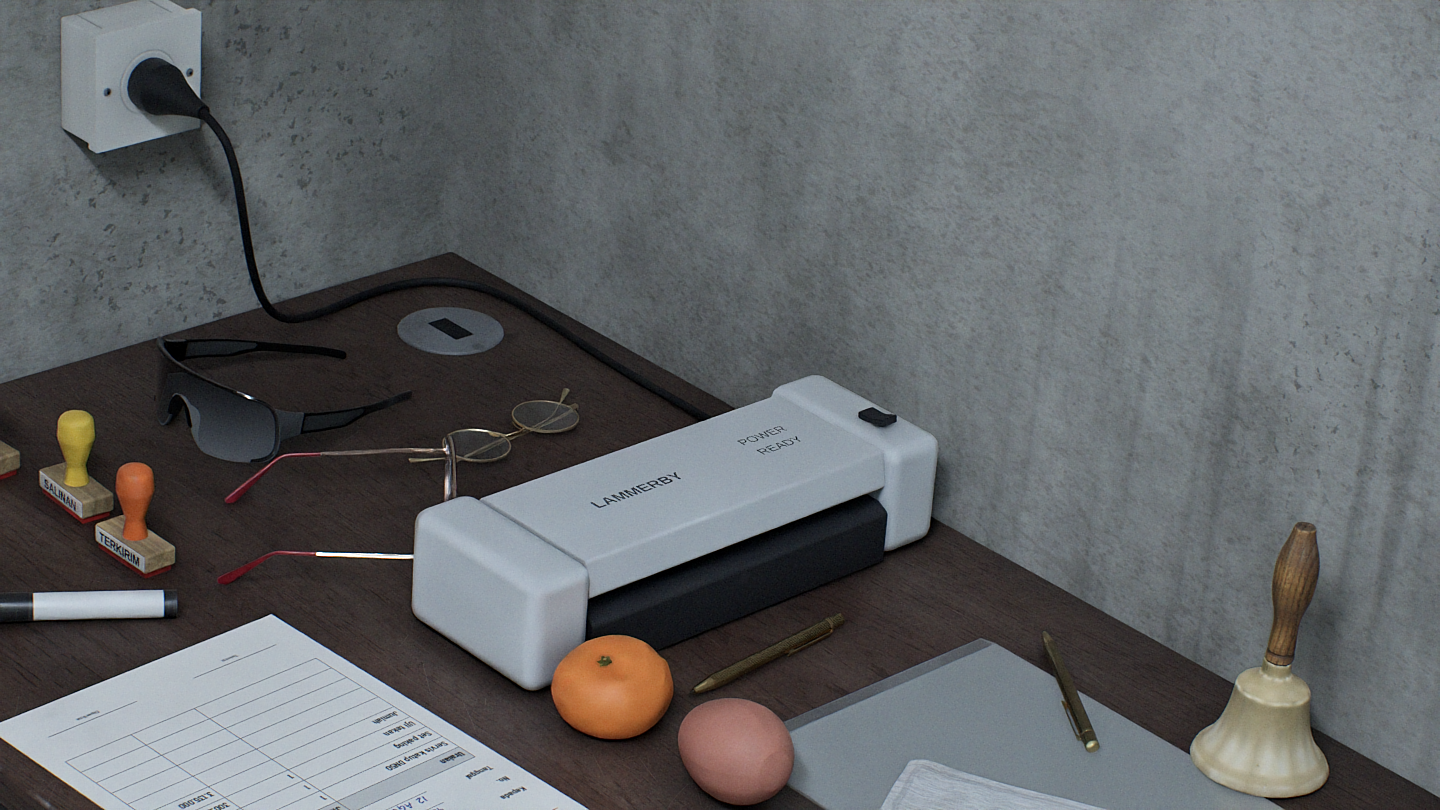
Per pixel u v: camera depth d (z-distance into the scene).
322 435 2.510
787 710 2.236
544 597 2.194
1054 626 2.352
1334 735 2.260
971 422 2.427
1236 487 2.268
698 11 2.523
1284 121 2.165
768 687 2.259
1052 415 2.370
